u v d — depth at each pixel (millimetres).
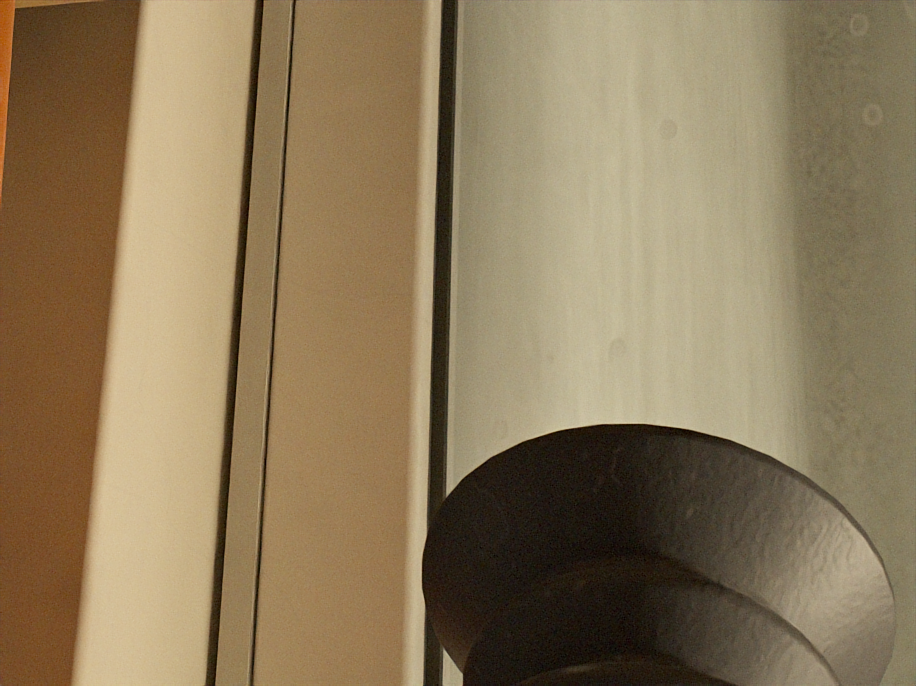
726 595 93
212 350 353
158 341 332
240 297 368
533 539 99
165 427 332
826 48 1305
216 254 359
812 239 1247
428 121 366
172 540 331
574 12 647
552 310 579
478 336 498
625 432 98
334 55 378
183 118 349
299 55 381
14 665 302
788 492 97
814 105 1286
